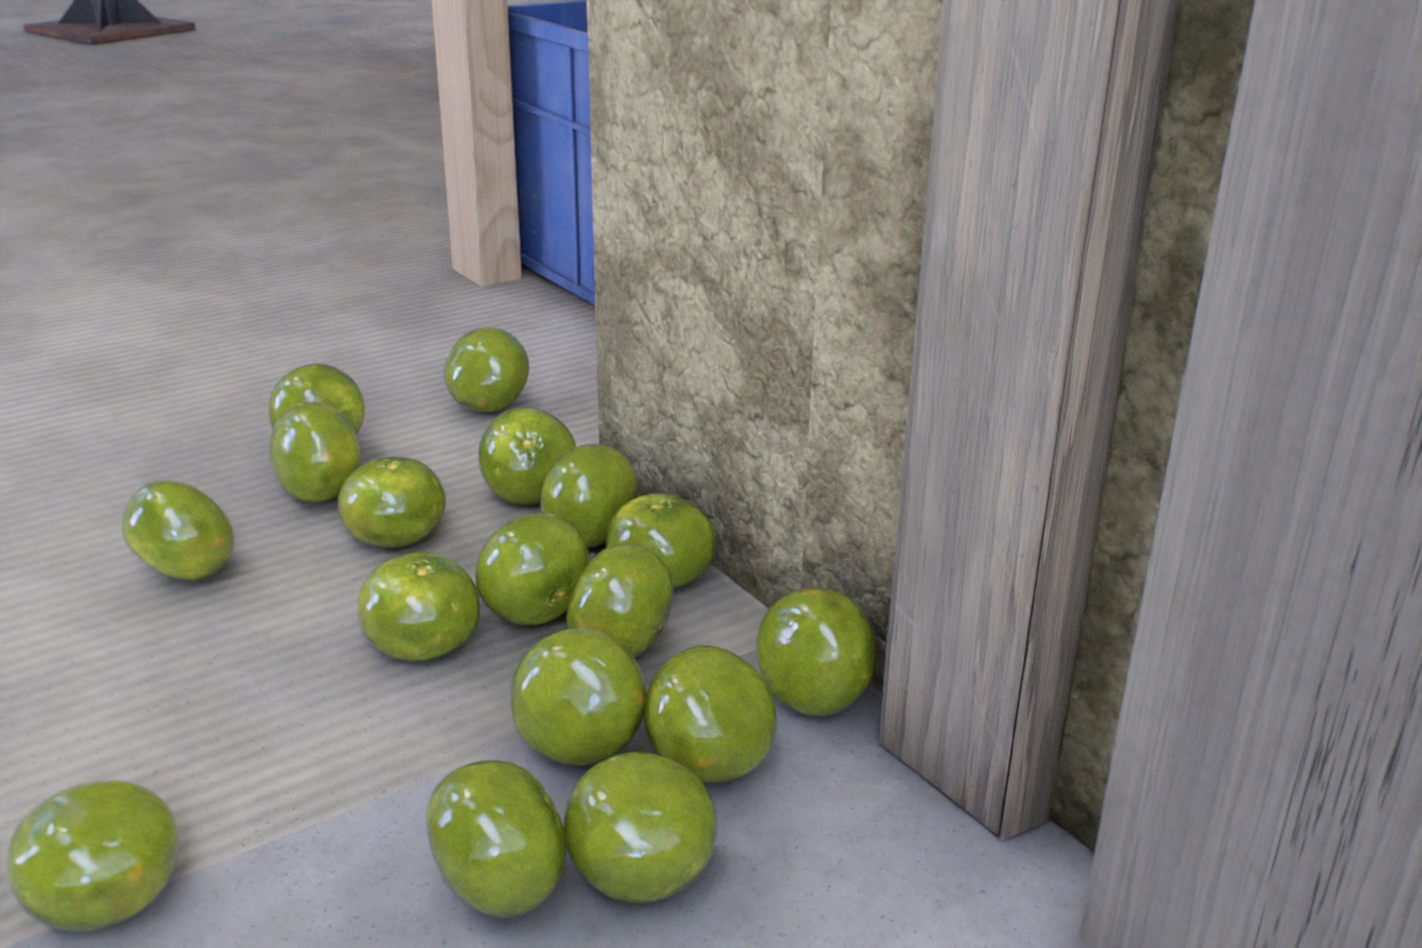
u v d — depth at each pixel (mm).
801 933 507
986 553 516
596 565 640
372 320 1079
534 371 989
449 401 938
